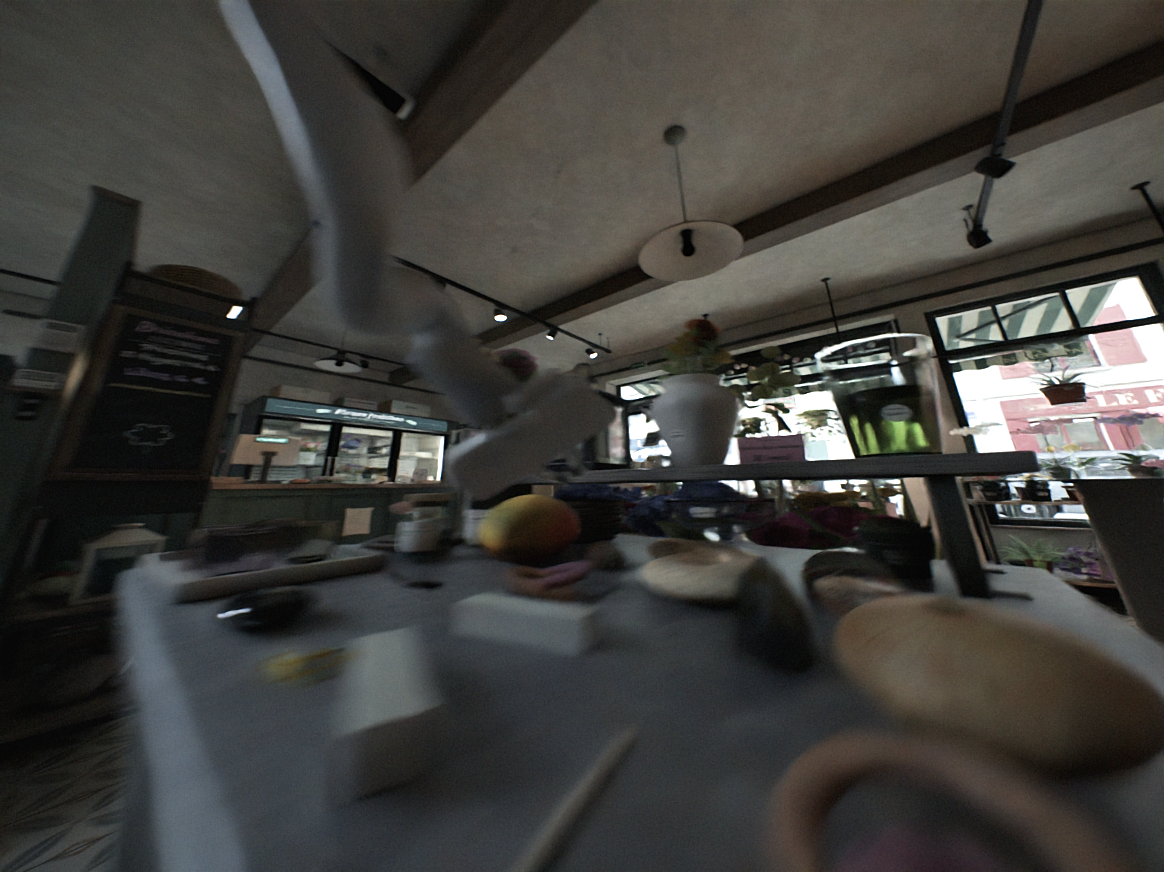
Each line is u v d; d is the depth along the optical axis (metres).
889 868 0.075
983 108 1.695
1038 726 0.115
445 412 5.933
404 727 0.132
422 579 0.417
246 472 3.407
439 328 0.377
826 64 1.509
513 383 0.387
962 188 2.155
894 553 0.399
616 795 0.122
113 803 0.829
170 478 1.174
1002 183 2.123
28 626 0.989
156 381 1.230
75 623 1.484
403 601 0.336
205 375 1.322
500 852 0.103
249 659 0.224
